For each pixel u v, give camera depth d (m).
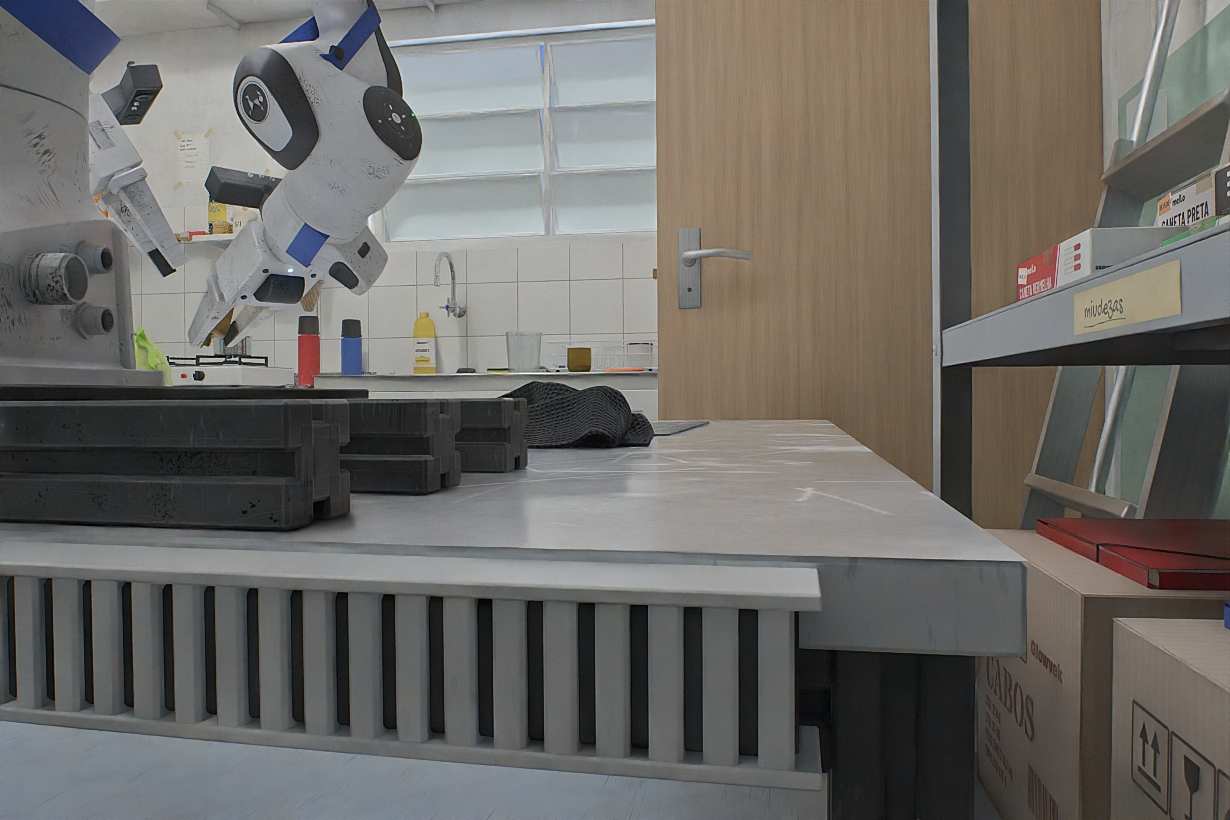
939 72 0.726
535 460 0.570
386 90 0.808
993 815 0.636
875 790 0.231
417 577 0.214
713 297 1.638
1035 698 0.549
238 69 0.805
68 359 0.413
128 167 0.941
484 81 3.409
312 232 0.848
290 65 0.789
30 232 0.384
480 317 3.338
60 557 0.242
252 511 0.268
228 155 3.525
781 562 0.225
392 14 3.398
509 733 0.209
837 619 0.223
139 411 0.276
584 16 3.267
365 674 0.216
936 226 0.737
